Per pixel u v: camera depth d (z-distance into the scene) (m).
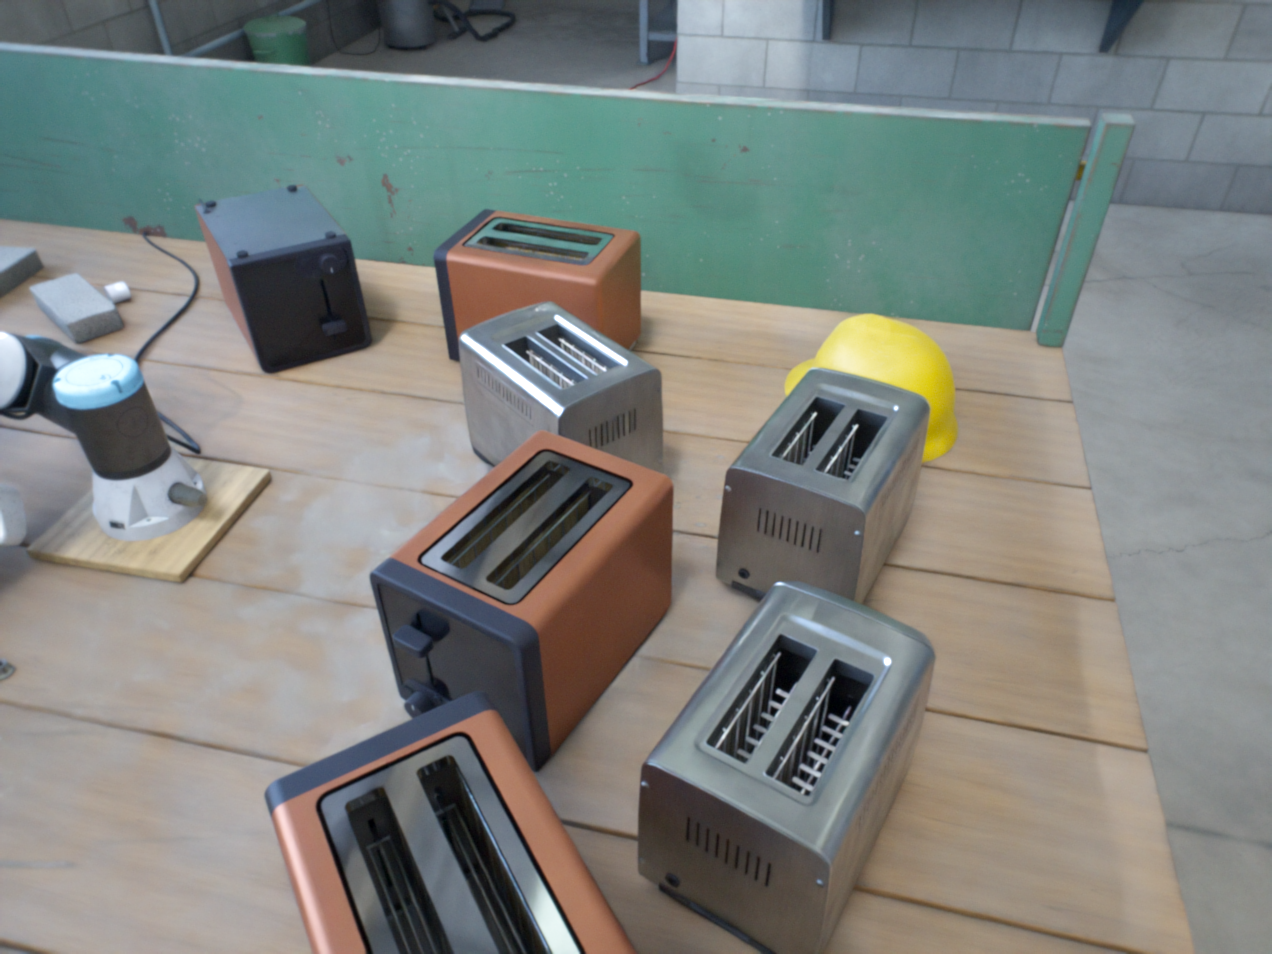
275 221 1.498
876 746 0.718
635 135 1.550
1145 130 3.955
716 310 1.656
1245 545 2.433
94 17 4.289
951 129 1.430
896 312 1.632
